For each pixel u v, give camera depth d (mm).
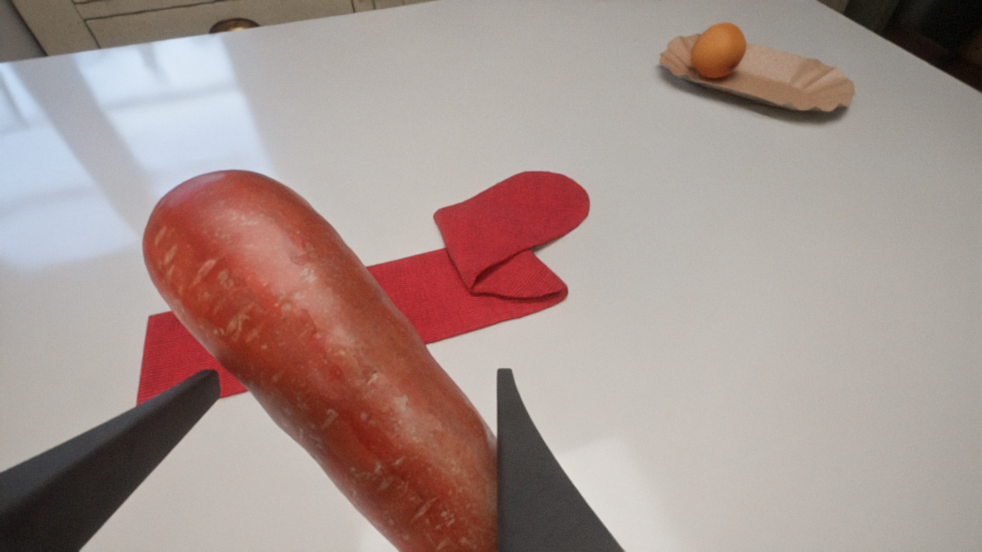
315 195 513
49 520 84
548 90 632
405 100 620
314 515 323
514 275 429
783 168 533
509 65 670
